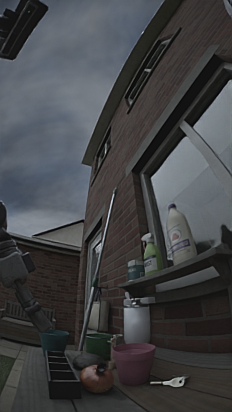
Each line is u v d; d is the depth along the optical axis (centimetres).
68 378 17.7
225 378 10.7
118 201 144.5
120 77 243.5
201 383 12.6
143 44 176.0
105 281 124.8
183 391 12.0
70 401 11.0
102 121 333.0
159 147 109.7
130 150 147.6
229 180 49.7
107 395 14.3
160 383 16.6
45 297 291.2
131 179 127.8
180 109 84.1
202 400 7.6
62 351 34.2
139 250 89.3
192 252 39.8
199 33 52.1
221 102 63.8
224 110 62.2
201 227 190.6
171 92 90.8
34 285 295.6
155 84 123.1
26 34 15.6
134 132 149.3
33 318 18.1
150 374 22.9
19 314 241.2
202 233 183.5
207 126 76.2
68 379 17.5
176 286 62.9
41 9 10.5
